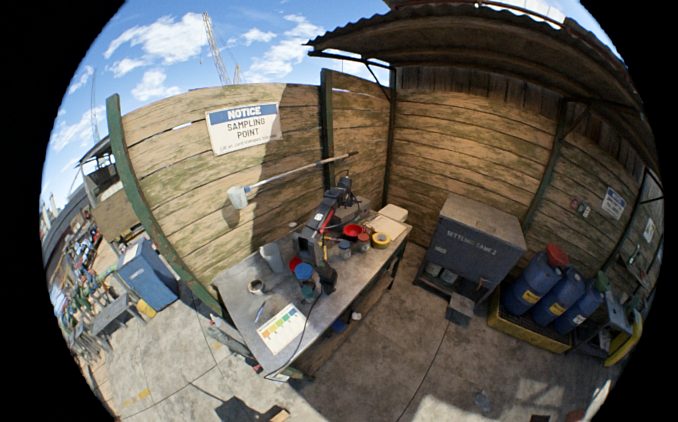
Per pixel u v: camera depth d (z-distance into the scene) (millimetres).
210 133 549
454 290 1516
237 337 518
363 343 1258
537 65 342
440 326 1332
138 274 835
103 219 733
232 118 601
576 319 515
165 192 465
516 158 1072
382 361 1111
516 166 1101
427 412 682
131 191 298
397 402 798
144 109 255
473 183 1476
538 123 782
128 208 1158
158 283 1059
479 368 890
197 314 1263
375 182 1965
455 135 1387
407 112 1584
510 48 368
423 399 786
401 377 977
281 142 877
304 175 1112
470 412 571
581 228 713
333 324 1182
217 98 503
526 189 1104
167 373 561
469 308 1258
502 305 1232
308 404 783
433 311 1482
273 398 778
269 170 888
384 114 1585
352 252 1037
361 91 1194
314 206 1303
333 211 605
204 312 1302
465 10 233
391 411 738
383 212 1698
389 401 812
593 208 556
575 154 600
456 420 552
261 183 786
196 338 1028
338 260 980
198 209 625
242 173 763
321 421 671
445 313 1444
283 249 1045
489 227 1069
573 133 543
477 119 1171
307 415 702
